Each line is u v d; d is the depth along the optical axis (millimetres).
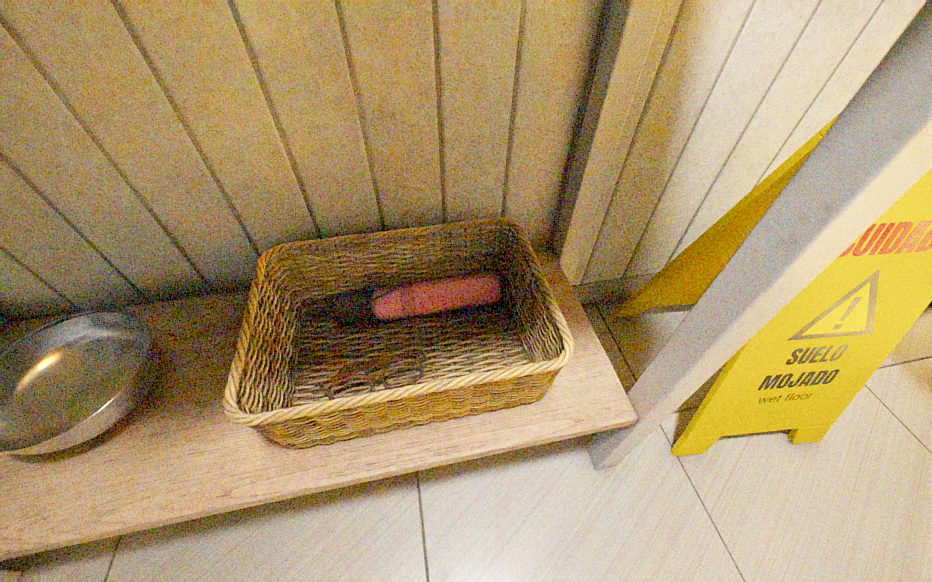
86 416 466
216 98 412
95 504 404
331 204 539
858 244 423
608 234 709
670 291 746
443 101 464
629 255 770
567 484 623
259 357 419
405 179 534
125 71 378
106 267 541
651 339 817
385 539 569
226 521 581
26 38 345
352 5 376
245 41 381
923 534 583
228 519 583
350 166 502
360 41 400
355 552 558
